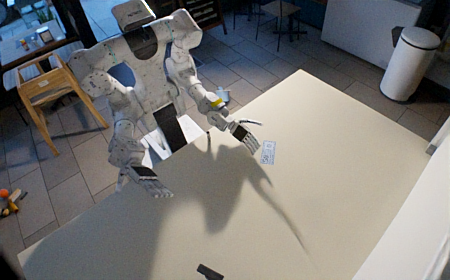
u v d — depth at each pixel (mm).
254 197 1052
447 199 455
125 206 1026
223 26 3514
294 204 1025
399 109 2453
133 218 989
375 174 1110
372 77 2825
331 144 1238
